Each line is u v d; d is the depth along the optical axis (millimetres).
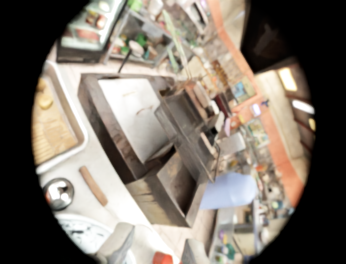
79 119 302
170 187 423
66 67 1154
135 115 530
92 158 343
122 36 1837
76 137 321
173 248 1247
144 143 504
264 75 3906
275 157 4537
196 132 644
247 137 4945
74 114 297
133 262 188
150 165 454
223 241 1596
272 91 3925
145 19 1341
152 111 634
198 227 1707
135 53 1919
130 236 59
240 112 4808
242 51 2522
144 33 2264
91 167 330
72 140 311
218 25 3603
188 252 59
